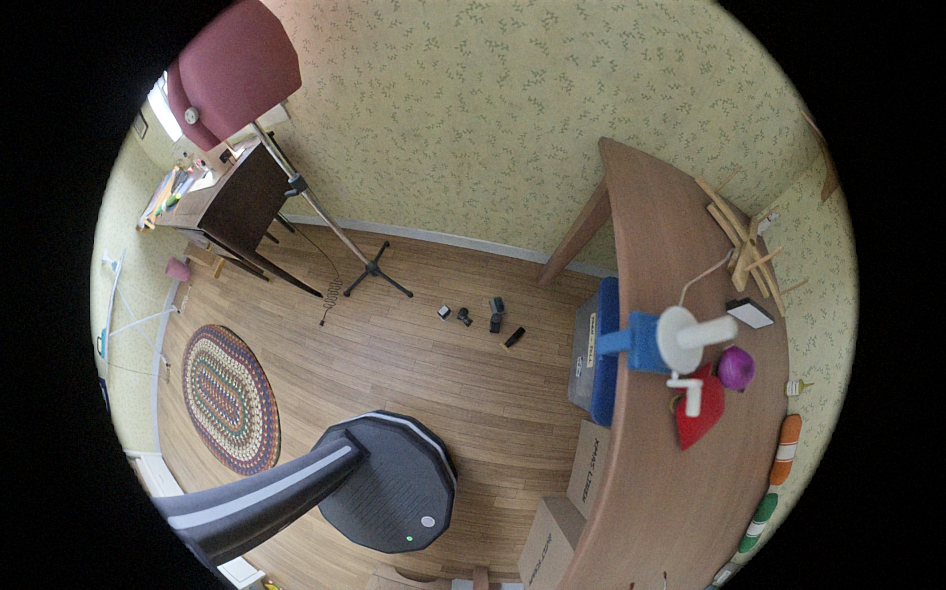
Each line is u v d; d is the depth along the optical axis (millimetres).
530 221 869
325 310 1032
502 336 1007
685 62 172
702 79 181
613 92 331
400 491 560
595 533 161
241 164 415
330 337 984
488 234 1027
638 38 183
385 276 1001
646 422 212
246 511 141
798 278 216
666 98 280
